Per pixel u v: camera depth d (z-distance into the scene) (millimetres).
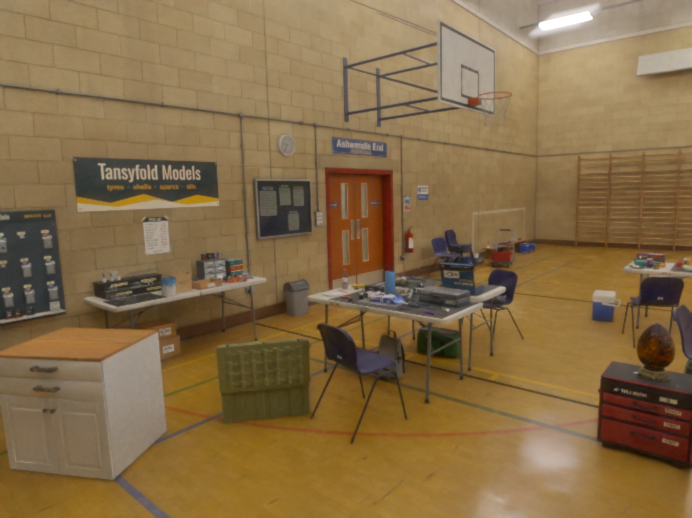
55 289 4517
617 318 6106
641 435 2885
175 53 5385
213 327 6021
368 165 8263
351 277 8384
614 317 6159
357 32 7799
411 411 3666
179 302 5652
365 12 7921
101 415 2779
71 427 2828
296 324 6284
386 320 6362
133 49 5014
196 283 5023
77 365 2760
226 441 3279
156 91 5247
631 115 12872
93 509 2556
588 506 2474
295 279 7103
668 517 2354
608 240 13650
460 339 4186
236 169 6151
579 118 13758
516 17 12853
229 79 5970
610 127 13254
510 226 13441
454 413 3610
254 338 5702
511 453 3023
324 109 7327
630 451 2984
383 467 2915
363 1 7862
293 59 6772
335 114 7527
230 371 3425
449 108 7452
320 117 7272
